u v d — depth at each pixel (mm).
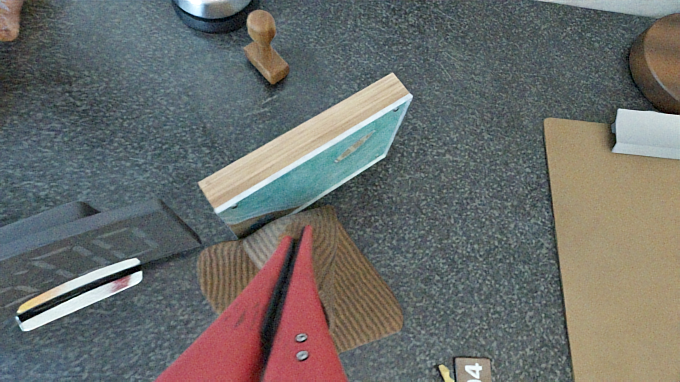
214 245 291
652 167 380
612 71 420
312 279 167
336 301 300
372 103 260
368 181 350
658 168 381
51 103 345
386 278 322
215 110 359
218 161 342
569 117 395
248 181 233
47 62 358
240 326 139
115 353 285
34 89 348
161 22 385
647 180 375
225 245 289
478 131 379
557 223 351
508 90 399
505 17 431
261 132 356
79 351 284
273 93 371
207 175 337
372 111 258
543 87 404
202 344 131
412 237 336
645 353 320
